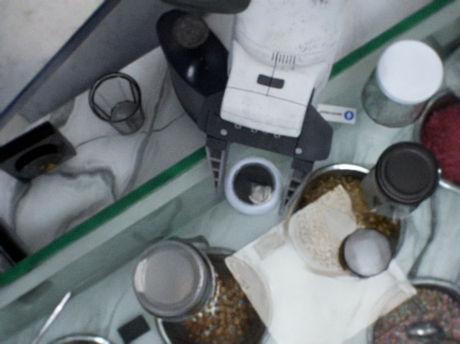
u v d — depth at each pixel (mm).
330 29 517
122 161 1024
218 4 491
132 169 1020
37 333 679
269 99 511
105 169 1022
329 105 729
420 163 627
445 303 985
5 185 1022
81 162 1026
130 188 1014
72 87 1756
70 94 1752
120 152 1027
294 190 658
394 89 643
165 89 1046
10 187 1021
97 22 1274
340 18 528
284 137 602
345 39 1053
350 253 676
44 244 1000
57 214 1009
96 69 1765
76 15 1233
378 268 671
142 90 1047
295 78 521
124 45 1776
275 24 505
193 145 1025
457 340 950
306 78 522
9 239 977
